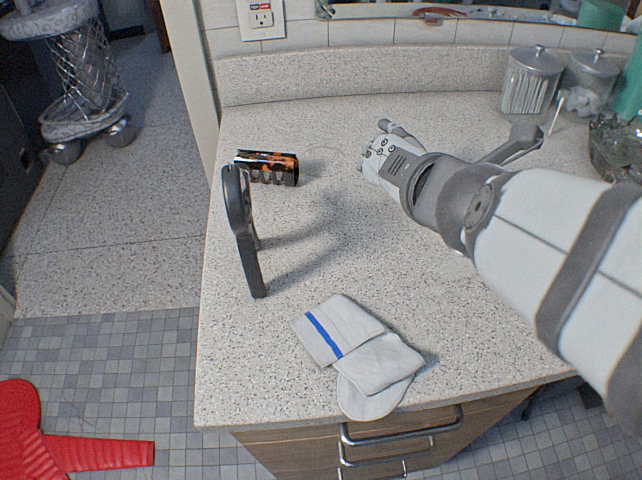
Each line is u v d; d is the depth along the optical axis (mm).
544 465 998
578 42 653
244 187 359
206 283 435
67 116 1793
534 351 369
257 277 389
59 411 1123
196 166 1931
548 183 151
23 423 1070
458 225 254
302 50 623
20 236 1653
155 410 1147
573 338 110
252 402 347
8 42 1724
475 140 600
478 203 204
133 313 1384
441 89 697
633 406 80
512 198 172
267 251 463
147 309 1392
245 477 1021
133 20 3174
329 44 632
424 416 471
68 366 1234
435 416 481
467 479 996
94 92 1757
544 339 125
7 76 1742
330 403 346
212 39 599
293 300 419
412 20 611
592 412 1087
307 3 574
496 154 322
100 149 2080
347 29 615
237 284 433
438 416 483
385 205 508
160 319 1369
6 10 1673
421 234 475
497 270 163
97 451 1034
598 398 1036
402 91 694
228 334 393
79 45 1531
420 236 473
